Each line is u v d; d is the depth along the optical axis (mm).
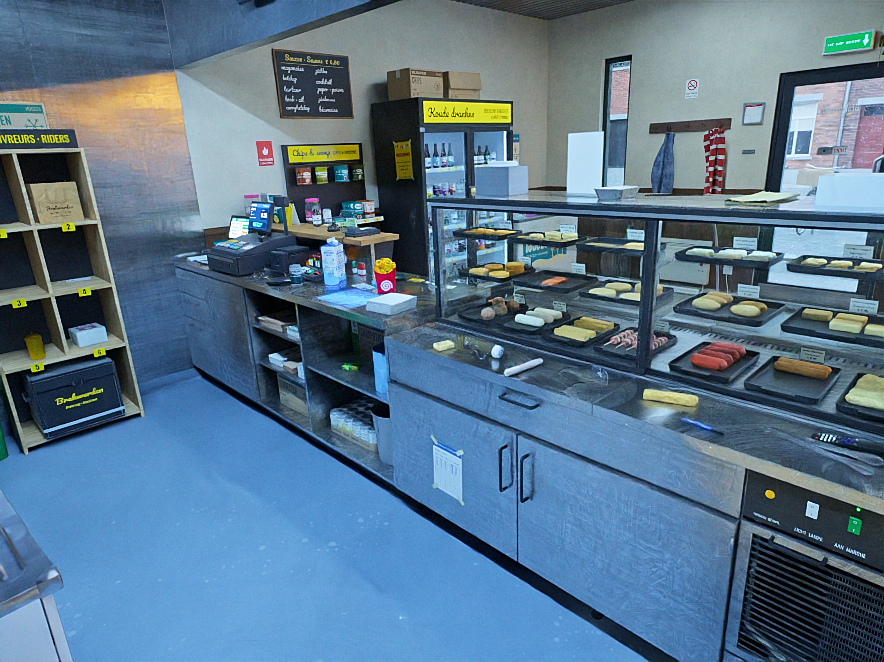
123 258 3765
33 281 3435
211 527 2538
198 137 3954
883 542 1228
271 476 2918
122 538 2494
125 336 3498
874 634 1364
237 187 4213
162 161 3822
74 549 2439
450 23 5358
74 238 3540
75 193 3283
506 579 2156
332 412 3082
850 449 1360
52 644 1051
